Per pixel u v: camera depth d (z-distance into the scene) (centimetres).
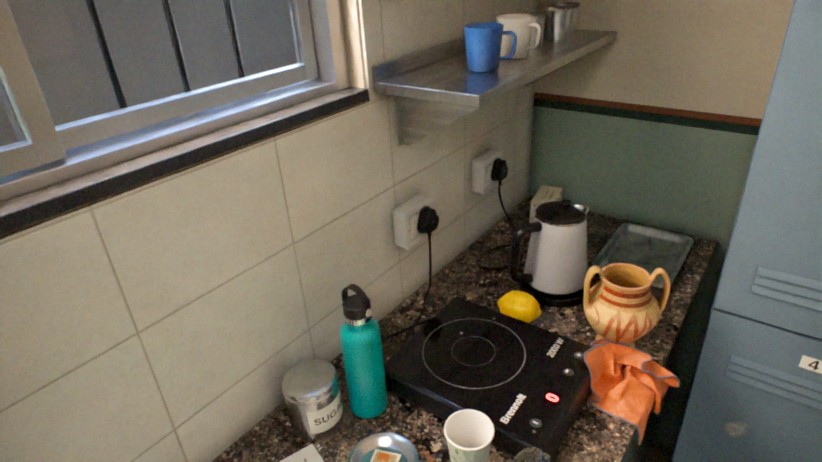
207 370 88.5
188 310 82.6
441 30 118.7
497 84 97.8
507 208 172.1
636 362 104.7
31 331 64.9
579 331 120.7
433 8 114.3
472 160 144.5
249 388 97.5
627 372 104.2
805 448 115.2
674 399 183.1
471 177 147.1
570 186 173.0
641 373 106.0
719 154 142.9
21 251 61.9
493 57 105.8
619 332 106.6
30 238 62.4
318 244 103.1
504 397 96.4
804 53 87.4
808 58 87.4
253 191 87.2
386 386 105.5
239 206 85.6
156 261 76.2
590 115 159.3
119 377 75.9
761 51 128.1
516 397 96.2
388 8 102.8
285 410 104.1
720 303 113.1
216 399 91.7
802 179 94.9
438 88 97.3
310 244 101.3
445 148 132.3
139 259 74.0
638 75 146.8
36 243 63.0
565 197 175.7
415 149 121.8
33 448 68.6
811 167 93.3
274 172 89.8
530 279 130.0
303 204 97.1
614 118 155.5
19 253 61.8
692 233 155.9
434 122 109.5
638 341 116.8
